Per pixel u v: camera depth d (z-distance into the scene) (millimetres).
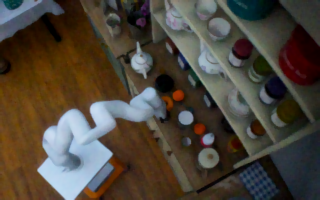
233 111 1116
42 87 2952
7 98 3027
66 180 1642
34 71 3051
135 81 1721
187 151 1498
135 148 2477
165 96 1603
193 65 1307
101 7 2027
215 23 1005
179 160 1494
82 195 2457
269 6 656
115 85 2737
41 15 2568
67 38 3086
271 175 1327
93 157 1647
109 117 1149
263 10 668
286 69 625
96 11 2026
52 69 2996
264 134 1111
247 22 717
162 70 1696
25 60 3138
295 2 471
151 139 2466
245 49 865
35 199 2556
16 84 3057
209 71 1196
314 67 531
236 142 1417
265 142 1099
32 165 2681
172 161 1977
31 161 2698
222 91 1227
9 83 3089
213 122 1511
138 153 2455
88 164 1641
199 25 1053
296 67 582
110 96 2711
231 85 1224
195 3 1022
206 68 1196
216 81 1250
